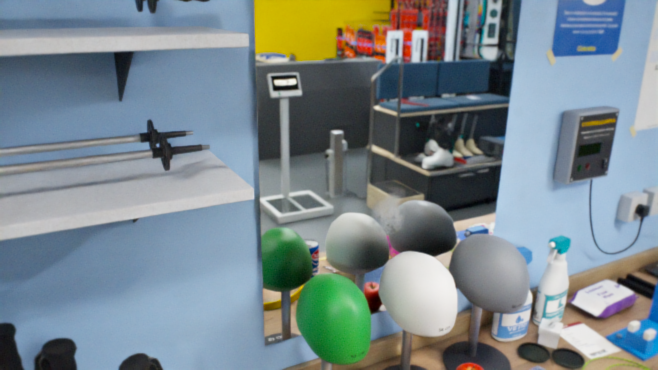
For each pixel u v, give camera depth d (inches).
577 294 62.51
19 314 35.86
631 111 61.82
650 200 67.27
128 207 27.69
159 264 39.65
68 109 33.56
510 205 56.45
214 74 37.35
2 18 30.41
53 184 30.89
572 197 61.25
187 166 34.61
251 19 37.41
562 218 61.54
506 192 55.53
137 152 29.39
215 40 27.21
